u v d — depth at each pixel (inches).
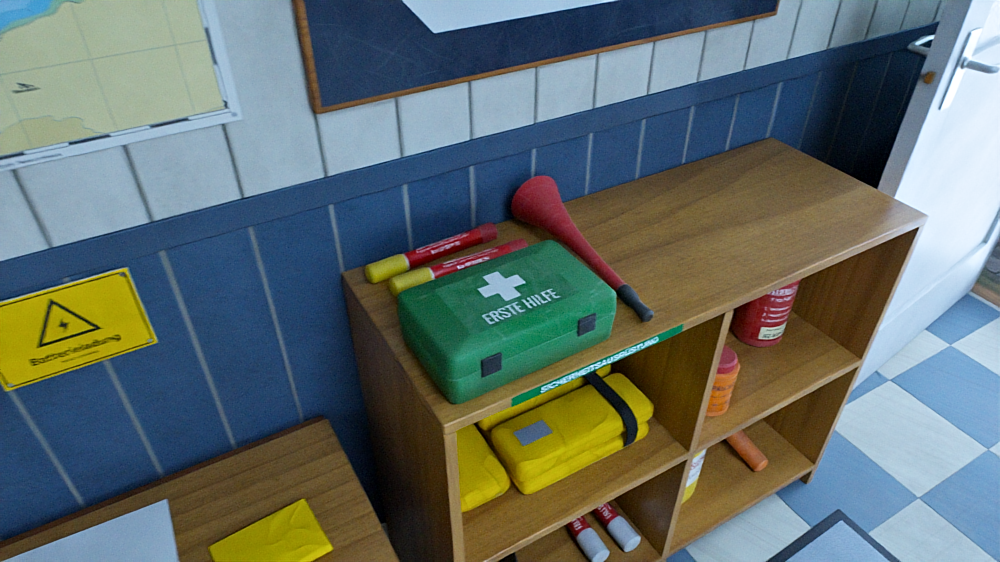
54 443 40.75
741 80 53.81
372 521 42.57
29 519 42.68
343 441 53.33
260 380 46.05
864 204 50.95
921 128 51.81
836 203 51.07
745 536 64.39
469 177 45.85
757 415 53.42
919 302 78.18
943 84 50.07
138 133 33.70
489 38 39.97
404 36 37.29
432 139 42.74
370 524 42.41
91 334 38.02
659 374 50.79
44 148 31.96
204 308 41.03
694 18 47.10
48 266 34.86
